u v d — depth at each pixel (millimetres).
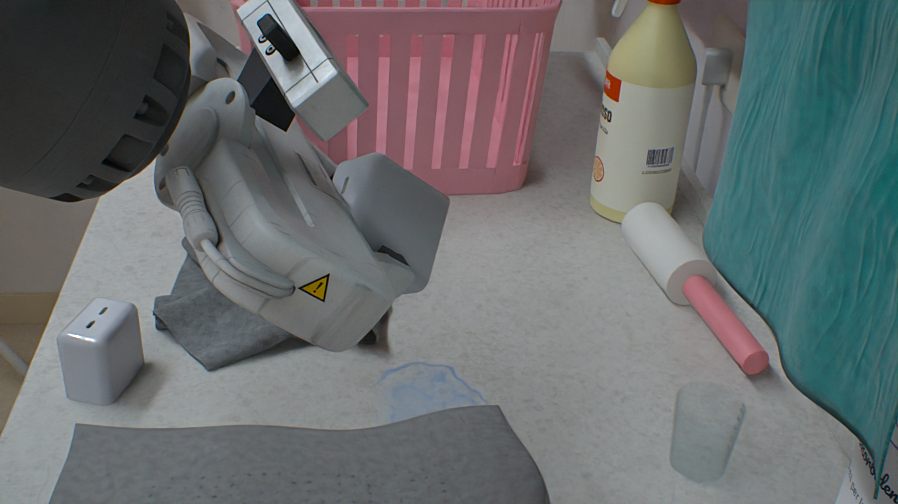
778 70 393
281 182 436
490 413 713
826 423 730
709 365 783
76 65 358
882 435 329
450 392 739
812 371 367
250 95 440
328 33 889
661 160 931
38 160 372
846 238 339
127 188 981
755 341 757
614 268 899
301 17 439
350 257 415
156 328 785
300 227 401
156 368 746
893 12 317
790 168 385
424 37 905
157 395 720
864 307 338
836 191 347
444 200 530
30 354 2212
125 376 722
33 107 356
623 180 943
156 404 712
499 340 797
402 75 922
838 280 346
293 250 386
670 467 683
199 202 387
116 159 391
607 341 803
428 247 519
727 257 438
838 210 342
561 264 900
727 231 438
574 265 900
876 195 326
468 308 833
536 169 1061
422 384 746
